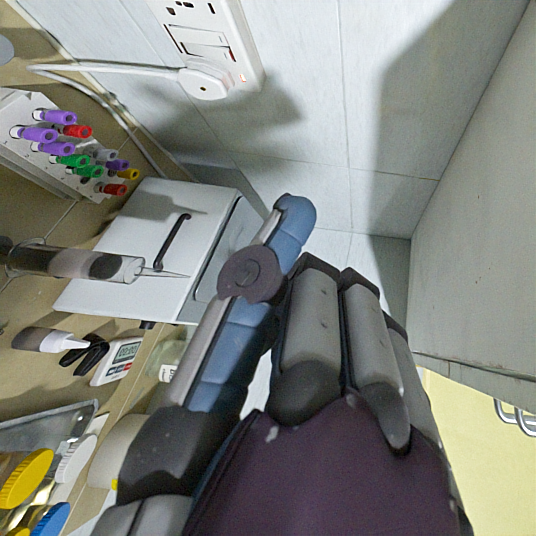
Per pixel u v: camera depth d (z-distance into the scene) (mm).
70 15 340
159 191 515
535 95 235
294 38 336
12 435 386
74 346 381
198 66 330
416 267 709
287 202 84
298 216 82
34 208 377
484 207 312
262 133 506
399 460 53
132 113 494
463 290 342
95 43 372
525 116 247
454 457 655
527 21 270
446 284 419
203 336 61
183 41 311
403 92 390
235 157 588
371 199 695
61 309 403
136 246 458
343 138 494
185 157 610
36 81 360
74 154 348
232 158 594
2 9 321
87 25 349
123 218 481
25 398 397
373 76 372
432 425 69
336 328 70
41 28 355
